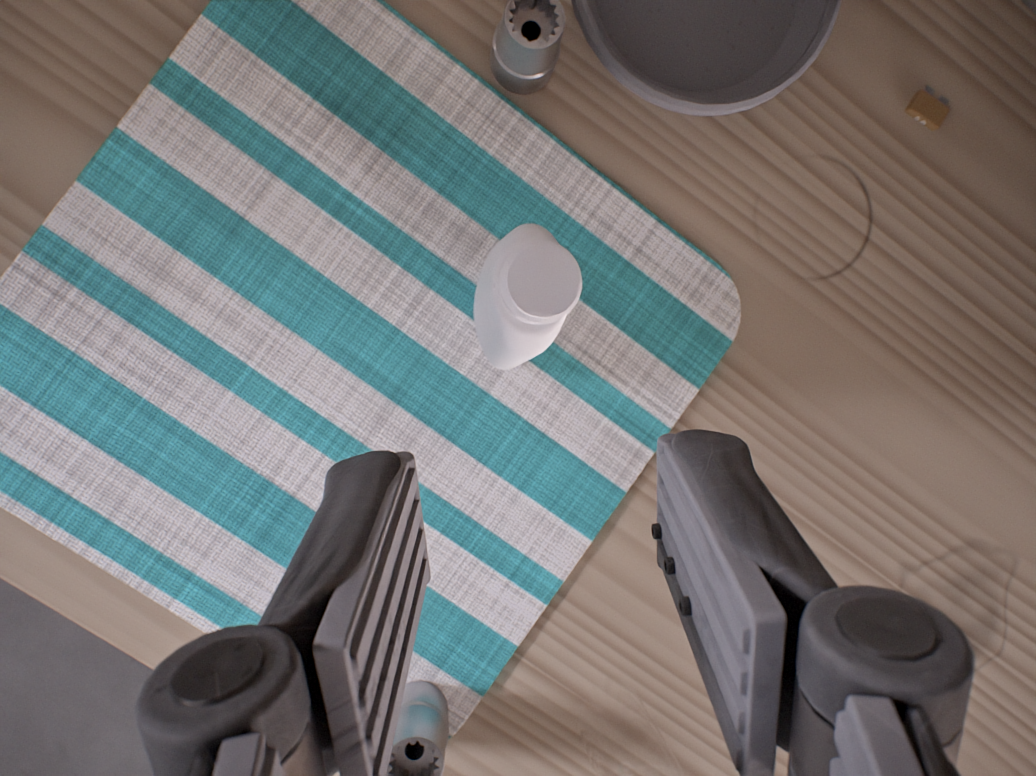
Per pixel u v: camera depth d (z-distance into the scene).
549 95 0.340
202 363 0.323
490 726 0.350
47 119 0.313
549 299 0.205
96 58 0.315
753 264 0.356
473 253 0.336
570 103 0.341
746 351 0.358
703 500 0.094
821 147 0.358
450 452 0.339
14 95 0.311
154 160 0.317
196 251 0.321
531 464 0.344
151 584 0.324
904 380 0.369
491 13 0.335
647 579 0.356
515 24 0.303
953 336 0.371
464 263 0.335
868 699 0.062
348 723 0.077
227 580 0.328
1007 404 0.377
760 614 0.073
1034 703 0.386
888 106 0.361
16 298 0.312
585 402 0.346
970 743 0.382
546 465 0.345
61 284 0.314
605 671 0.356
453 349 0.337
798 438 0.363
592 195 0.342
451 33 0.333
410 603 0.103
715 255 0.353
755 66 0.346
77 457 0.318
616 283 0.345
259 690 0.067
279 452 0.329
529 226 0.233
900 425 0.370
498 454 0.341
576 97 0.341
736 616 0.076
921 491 0.373
